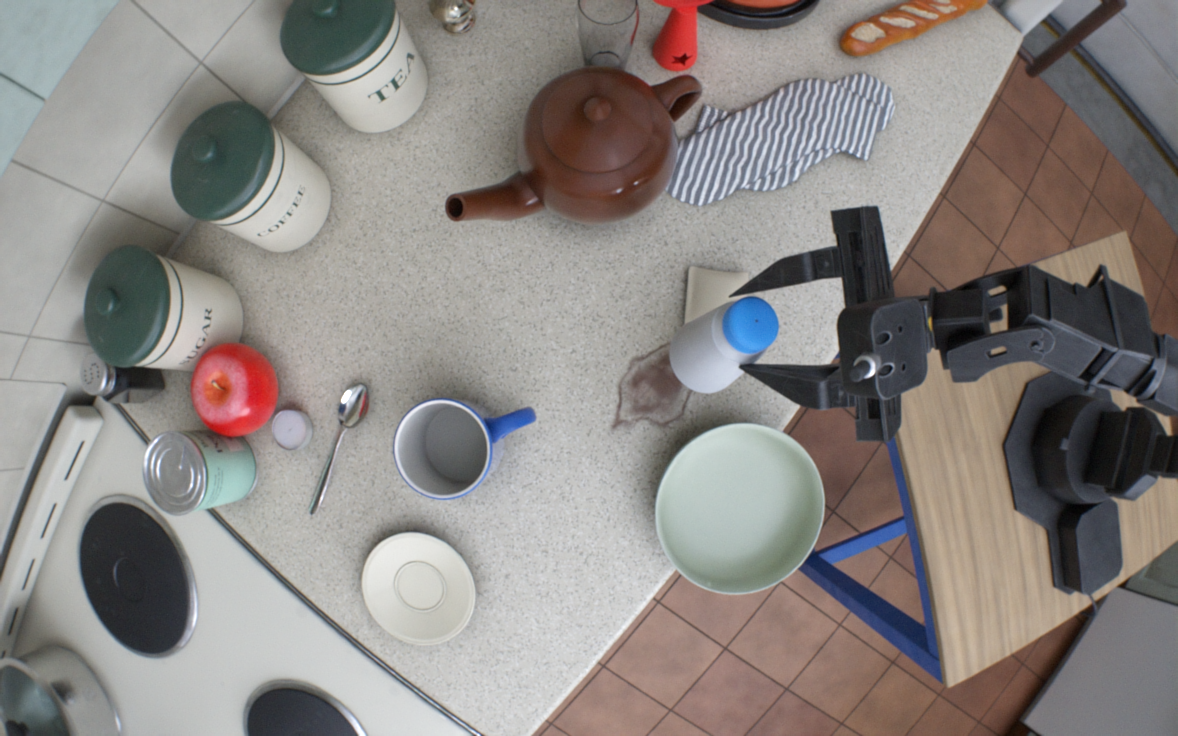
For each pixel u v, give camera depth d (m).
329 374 0.636
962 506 0.728
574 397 0.635
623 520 0.628
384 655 0.619
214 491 0.542
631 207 0.570
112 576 0.620
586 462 0.631
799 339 0.639
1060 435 0.670
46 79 0.114
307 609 0.629
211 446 0.551
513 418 0.550
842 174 0.649
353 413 0.632
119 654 0.621
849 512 1.524
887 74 0.657
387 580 0.615
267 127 0.495
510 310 0.640
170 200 0.589
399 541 0.610
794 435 1.535
